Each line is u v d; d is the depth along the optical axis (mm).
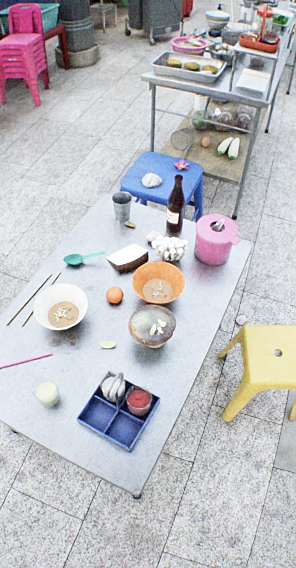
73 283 1204
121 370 1029
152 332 979
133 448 901
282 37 1532
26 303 1154
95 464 874
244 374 1298
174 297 1124
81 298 1110
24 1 4038
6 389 985
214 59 1666
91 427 897
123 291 1188
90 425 931
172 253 1191
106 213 1399
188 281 1215
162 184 1630
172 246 1187
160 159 1744
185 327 1113
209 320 1128
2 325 1106
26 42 2578
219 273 1236
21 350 1058
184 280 1132
